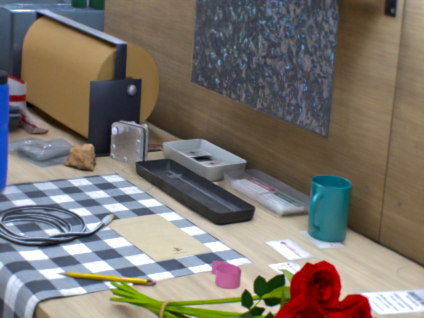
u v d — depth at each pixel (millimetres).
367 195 1867
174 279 1595
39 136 2362
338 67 1917
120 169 2158
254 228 1864
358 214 1892
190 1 2377
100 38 2329
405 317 1529
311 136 2003
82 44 2341
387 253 1796
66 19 2486
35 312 1471
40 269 1577
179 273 1616
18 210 1837
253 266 1678
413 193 1760
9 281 1545
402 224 1789
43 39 2498
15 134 2361
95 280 1558
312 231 1805
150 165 2149
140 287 1552
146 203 1945
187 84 2413
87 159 2124
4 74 1893
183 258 1681
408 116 1759
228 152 2226
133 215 1870
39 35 2525
